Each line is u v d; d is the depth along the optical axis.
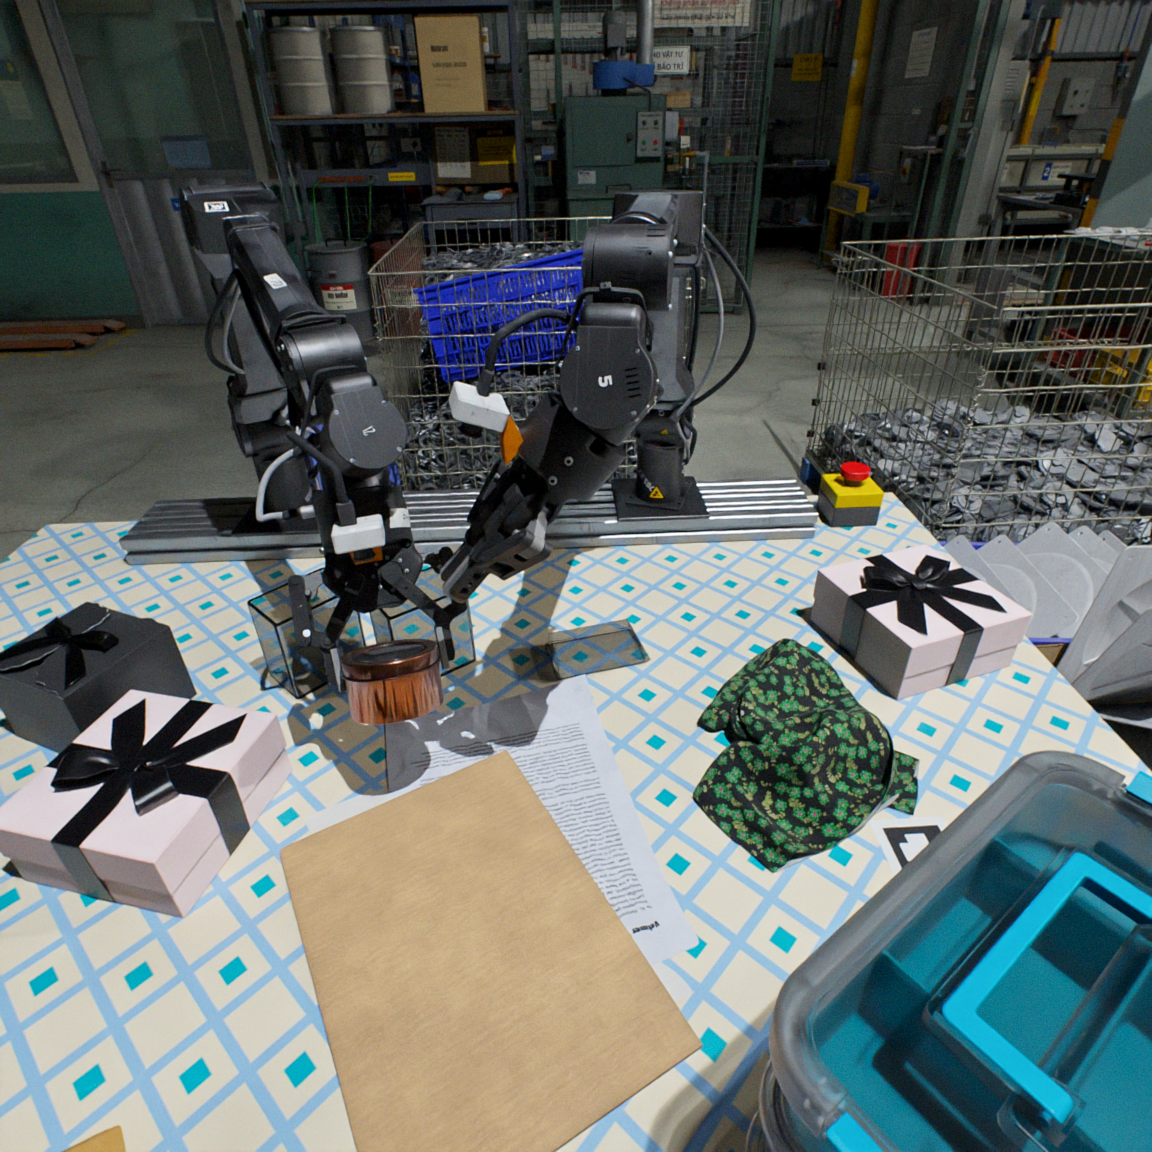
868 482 1.043
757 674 0.760
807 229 7.790
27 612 0.897
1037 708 0.723
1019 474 2.239
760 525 1.008
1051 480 2.148
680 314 0.830
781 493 1.049
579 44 4.520
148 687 0.706
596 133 4.285
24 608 0.905
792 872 0.573
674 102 4.608
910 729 0.702
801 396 3.766
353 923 0.539
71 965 0.520
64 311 5.170
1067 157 6.877
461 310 2.355
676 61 4.477
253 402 0.899
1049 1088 0.277
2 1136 0.433
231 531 0.981
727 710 0.706
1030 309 1.630
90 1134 0.433
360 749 0.693
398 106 7.086
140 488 2.966
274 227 0.678
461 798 0.635
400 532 0.597
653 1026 0.474
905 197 5.832
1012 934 0.328
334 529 0.533
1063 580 1.673
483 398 0.492
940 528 1.937
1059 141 7.505
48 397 3.974
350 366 0.558
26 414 3.748
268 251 0.653
